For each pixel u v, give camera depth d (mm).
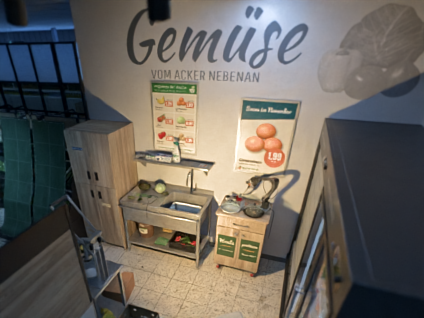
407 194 1480
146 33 3177
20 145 4076
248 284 3753
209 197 3903
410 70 2504
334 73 2723
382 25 2421
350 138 2314
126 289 3445
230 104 3244
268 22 2709
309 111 2976
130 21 3174
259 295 3589
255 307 3430
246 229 3452
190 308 3435
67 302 2192
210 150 3635
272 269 3987
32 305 1848
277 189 3383
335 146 2146
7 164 4261
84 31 3431
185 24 2984
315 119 2995
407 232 1192
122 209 4063
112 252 4357
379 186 1563
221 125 3411
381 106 2720
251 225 3395
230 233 3574
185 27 2999
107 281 2718
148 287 3735
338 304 1050
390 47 2475
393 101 2665
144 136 3890
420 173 1705
